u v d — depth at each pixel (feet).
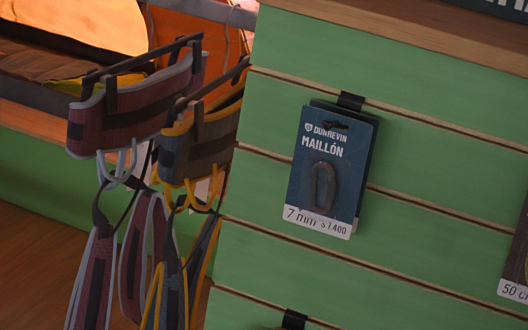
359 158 3.694
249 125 3.981
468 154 3.671
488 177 3.668
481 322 3.863
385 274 3.965
